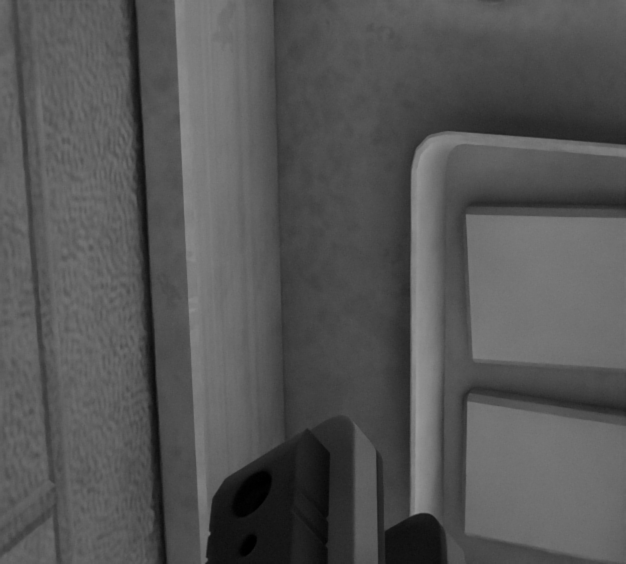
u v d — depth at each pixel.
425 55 0.380
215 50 0.361
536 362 0.377
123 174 0.357
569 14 0.359
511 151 0.372
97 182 0.346
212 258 0.371
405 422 0.414
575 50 0.361
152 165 0.358
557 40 0.362
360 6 0.384
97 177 0.345
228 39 0.368
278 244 0.413
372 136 0.393
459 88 0.378
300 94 0.400
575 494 0.383
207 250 0.368
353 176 0.399
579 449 0.379
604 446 0.375
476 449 0.393
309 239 0.412
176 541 0.389
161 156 0.356
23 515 0.327
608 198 0.364
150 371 0.382
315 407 0.427
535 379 0.387
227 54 0.368
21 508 0.326
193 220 0.359
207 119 0.361
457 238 0.386
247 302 0.396
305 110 0.400
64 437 0.342
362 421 0.421
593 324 0.367
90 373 0.351
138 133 0.363
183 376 0.372
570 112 0.366
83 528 0.355
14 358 0.318
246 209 0.389
